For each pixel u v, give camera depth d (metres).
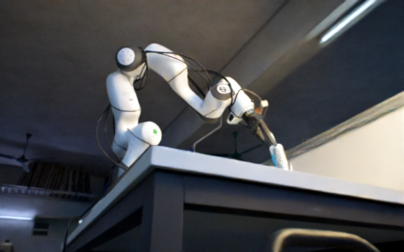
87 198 8.087
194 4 3.282
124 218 0.579
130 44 3.828
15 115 5.427
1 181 7.486
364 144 1.651
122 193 0.603
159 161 0.464
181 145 5.187
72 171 7.653
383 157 1.541
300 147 2.033
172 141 5.471
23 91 4.750
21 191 7.527
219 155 5.875
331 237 0.413
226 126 5.858
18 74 4.363
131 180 0.542
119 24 3.530
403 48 3.923
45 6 3.295
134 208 0.527
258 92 3.750
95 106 5.166
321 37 2.869
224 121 4.422
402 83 4.617
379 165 1.552
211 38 3.742
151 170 0.480
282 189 0.565
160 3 3.268
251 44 3.730
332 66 4.243
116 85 1.287
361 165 1.642
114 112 1.295
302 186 0.577
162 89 4.723
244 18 3.461
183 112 5.283
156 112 5.361
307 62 4.162
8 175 7.602
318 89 4.748
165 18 3.454
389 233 1.130
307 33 2.868
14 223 7.289
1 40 3.751
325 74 4.406
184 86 1.365
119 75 1.304
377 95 4.912
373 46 3.886
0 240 7.044
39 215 7.633
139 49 1.278
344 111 5.368
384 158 1.535
